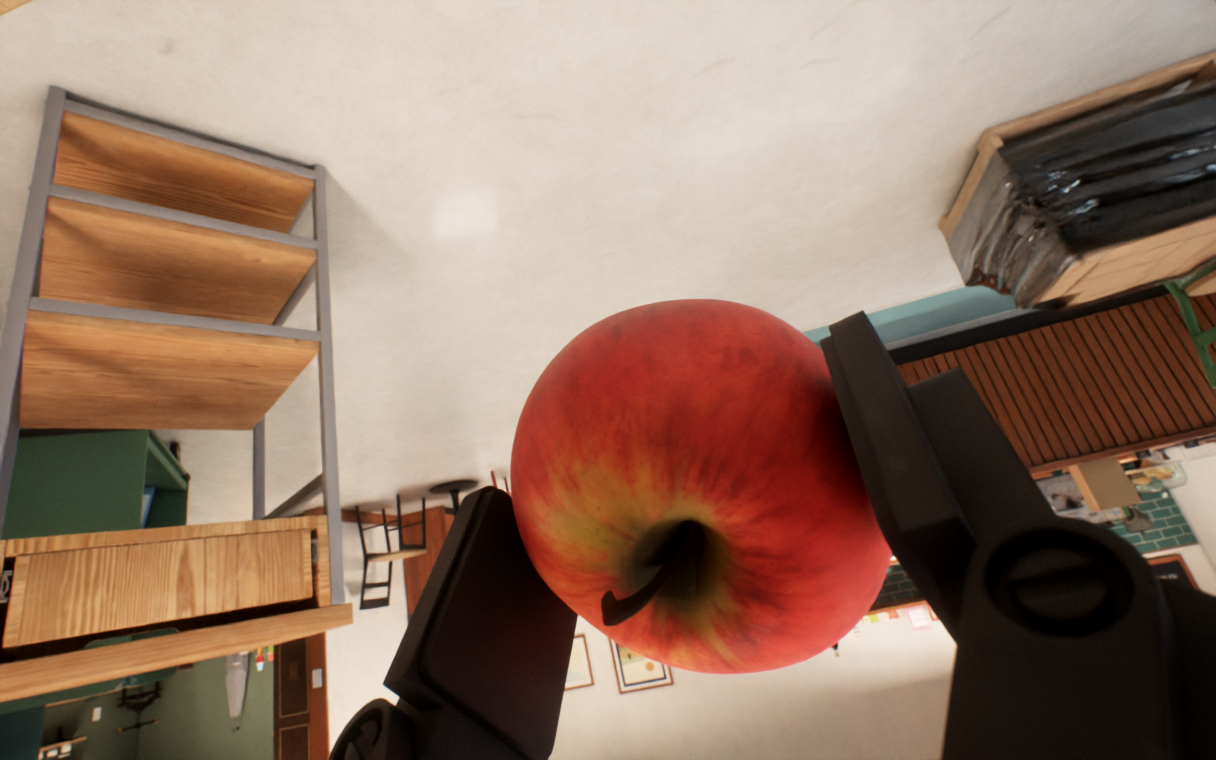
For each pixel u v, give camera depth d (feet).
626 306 7.869
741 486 0.270
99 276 3.840
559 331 8.174
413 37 3.659
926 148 5.881
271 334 3.692
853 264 8.089
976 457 0.210
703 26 4.016
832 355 0.267
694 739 17.356
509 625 0.335
